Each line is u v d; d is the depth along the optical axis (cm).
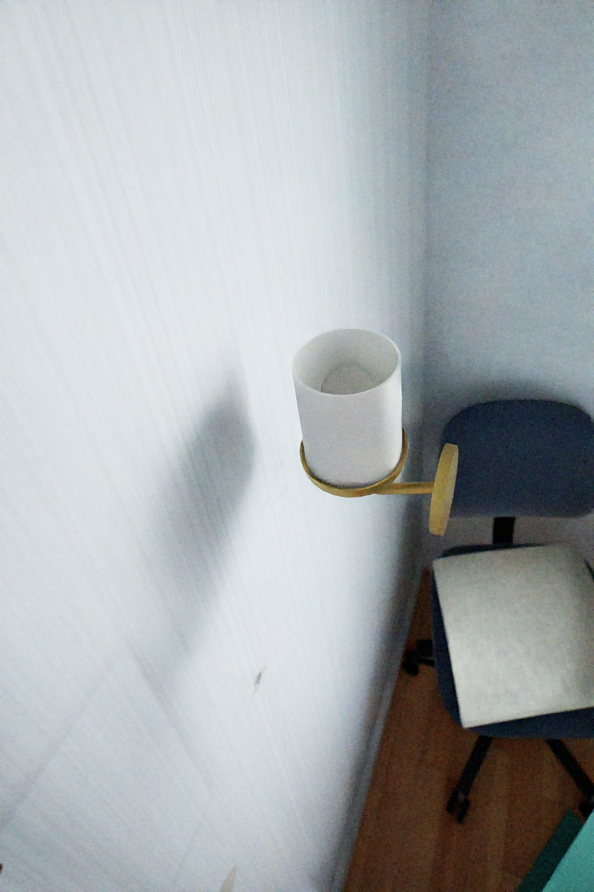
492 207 115.7
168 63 36.2
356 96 70.7
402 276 108.4
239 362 50.5
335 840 116.9
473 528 174.2
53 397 30.8
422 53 100.6
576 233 112.6
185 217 40.1
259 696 65.6
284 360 60.0
